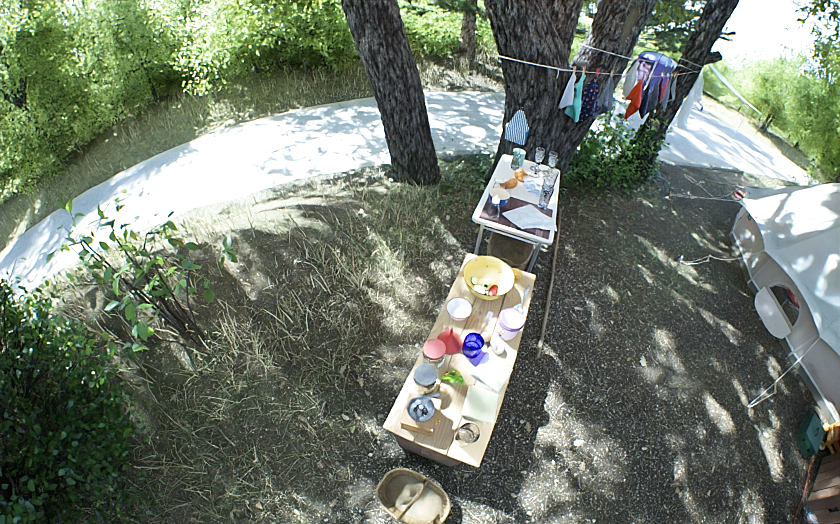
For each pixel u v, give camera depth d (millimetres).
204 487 983
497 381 1115
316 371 1527
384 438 1442
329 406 1478
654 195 3046
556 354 1730
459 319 1267
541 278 2146
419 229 2375
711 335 1707
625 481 1167
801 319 1309
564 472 1262
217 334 1286
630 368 1622
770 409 1183
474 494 1234
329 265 1847
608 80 1749
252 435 1220
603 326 1849
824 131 2753
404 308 1941
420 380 1003
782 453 932
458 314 1328
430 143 2596
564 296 2031
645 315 1885
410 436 989
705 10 1453
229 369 1267
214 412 1149
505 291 1358
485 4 1505
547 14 1407
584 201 2836
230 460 1110
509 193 1550
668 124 2441
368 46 1810
